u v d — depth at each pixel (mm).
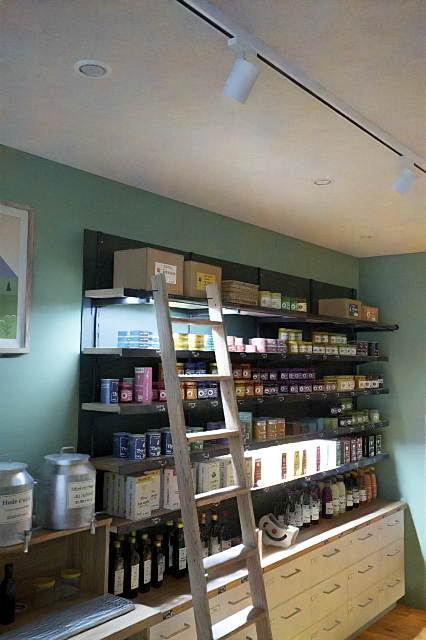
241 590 3279
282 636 3574
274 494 4274
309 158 2804
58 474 2515
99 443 3059
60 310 2906
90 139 2608
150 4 1616
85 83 2081
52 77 2043
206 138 2571
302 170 2981
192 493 2645
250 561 2910
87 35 1776
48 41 1814
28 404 2756
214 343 3116
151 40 1795
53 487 2512
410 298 5146
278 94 2140
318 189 3304
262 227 4263
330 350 4427
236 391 3561
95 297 3029
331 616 4033
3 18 1699
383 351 5258
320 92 2061
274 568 3494
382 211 3767
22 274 2740
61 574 2641
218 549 3437
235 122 2394
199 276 3298
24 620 2440
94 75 2010
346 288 5229
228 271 3932
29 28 1746
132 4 1618
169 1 1602
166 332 2779
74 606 2522
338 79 2022
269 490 3722
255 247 4193
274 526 3794
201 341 3296
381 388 5099
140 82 2065
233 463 3001
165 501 3117
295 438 3974
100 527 2715
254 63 1922
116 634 2350
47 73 2015
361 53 1853
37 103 2253
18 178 2750
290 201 3560
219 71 1977
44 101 2234
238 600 3256
